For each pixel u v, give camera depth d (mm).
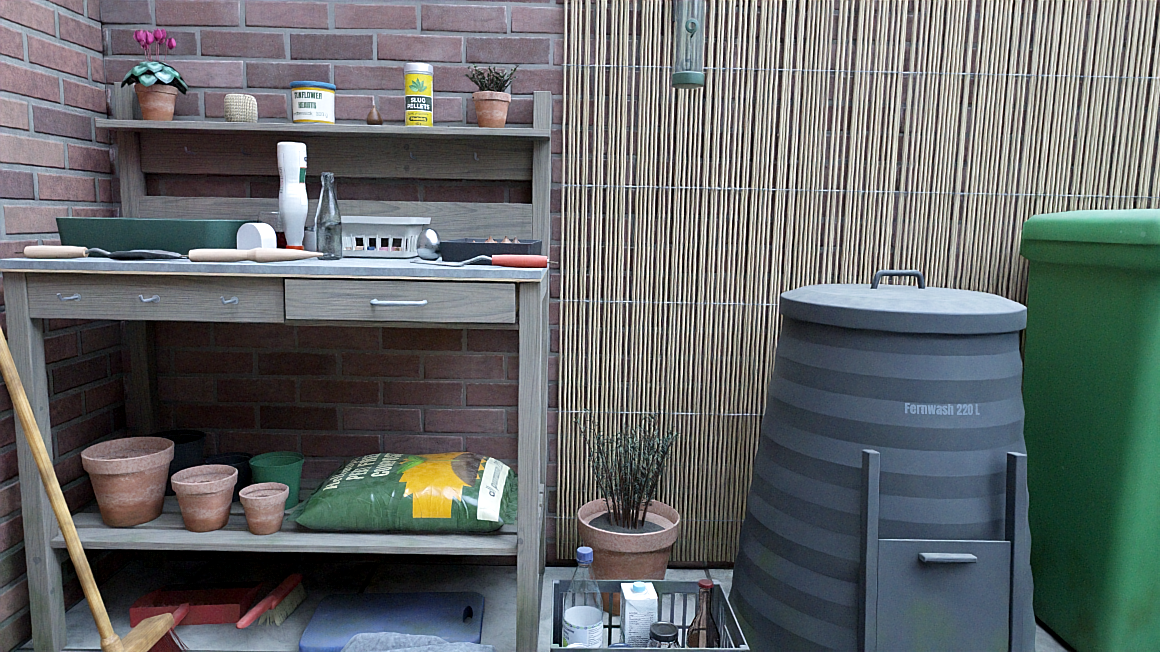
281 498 1712
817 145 2019
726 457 2134
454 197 2032
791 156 2005
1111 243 1585
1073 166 2034
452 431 2118
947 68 1978
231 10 1964
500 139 1968
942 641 1463
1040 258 1831
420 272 1559
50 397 1804
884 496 1493
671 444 1929
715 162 2009
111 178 2018
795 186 2033
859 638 1480
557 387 2104
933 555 1442
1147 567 1613
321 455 2126
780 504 1641
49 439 1656
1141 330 1530
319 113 1882
